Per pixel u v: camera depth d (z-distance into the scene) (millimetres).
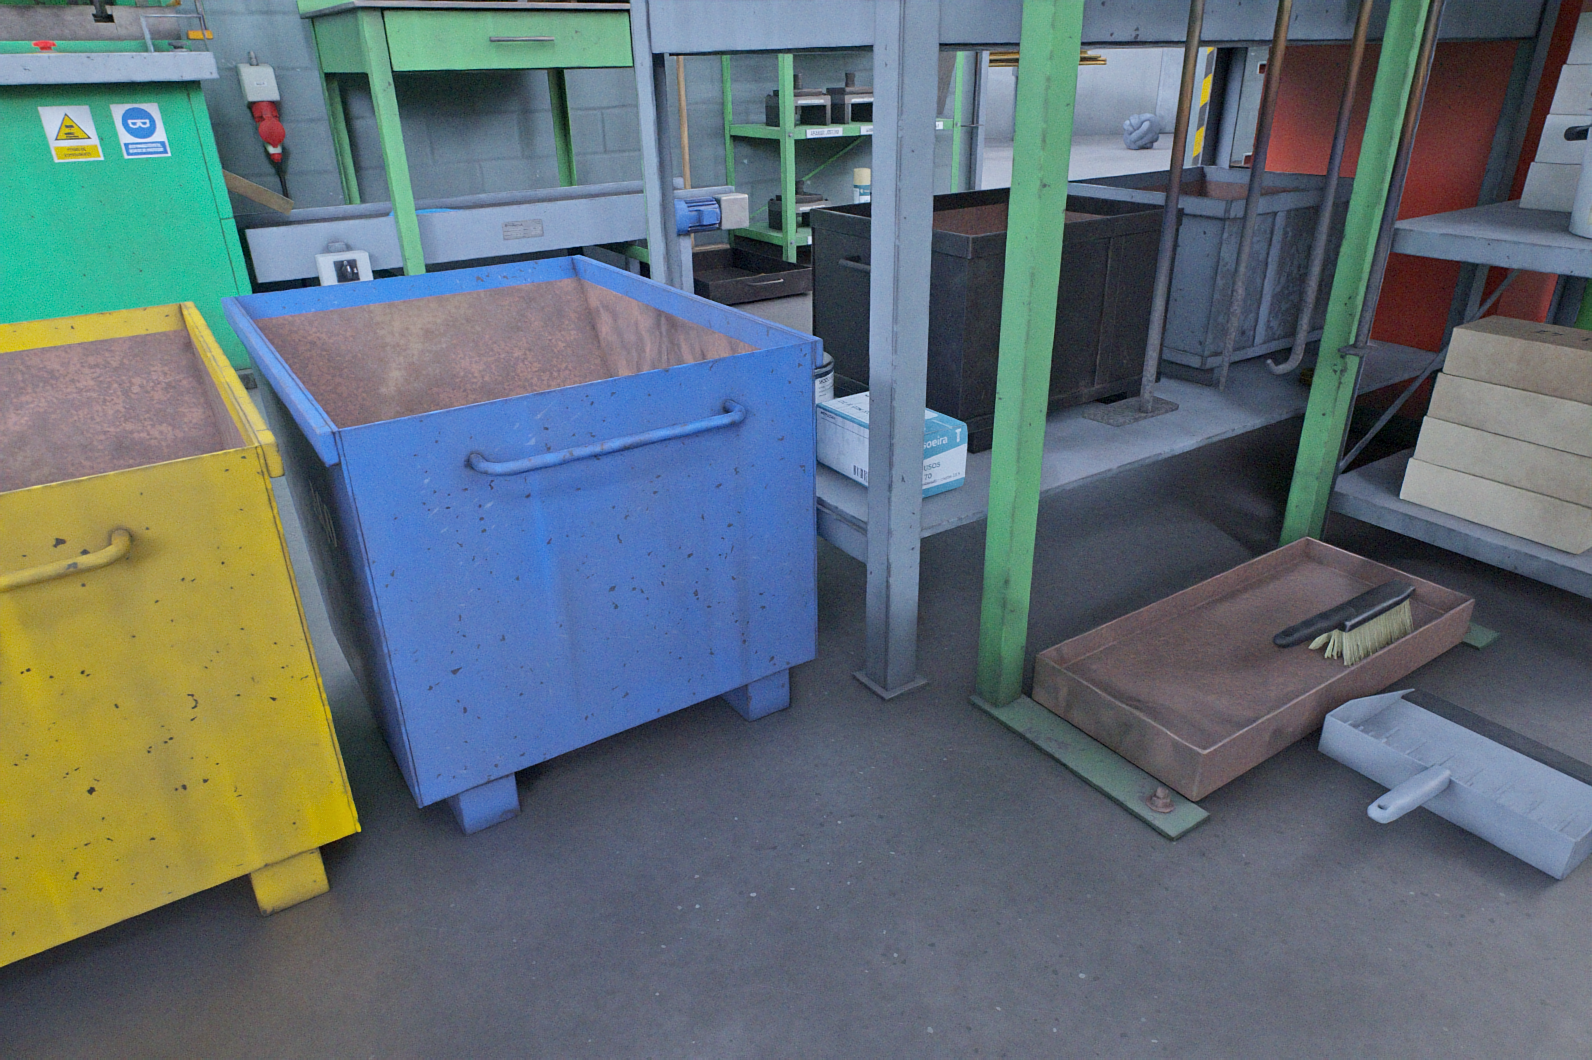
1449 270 1845
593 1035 820
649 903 947
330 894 965
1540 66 1605
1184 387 1673
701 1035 818
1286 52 1991
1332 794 1069
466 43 2520
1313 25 1266
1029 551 1137
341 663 1340
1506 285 1654
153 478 758
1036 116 936
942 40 967
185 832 864
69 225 2225
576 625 1012
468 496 902
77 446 1203
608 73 3468
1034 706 1213
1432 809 1040
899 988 856
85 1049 816
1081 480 1325
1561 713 1191
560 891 963
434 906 949
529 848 1017
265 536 817
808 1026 824
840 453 1335
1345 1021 819
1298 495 1485
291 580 841
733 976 870
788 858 998
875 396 1112
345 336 1369
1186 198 1588
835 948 896
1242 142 5480
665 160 1449
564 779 1114
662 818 1054
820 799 1076
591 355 1530
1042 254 987
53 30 2144
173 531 778
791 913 933
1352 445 2009
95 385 1223
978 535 1663
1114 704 1112
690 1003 846
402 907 948
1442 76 1777
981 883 963
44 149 2157
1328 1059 789
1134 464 1378
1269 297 1670
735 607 1120
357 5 2340
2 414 1174
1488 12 1477
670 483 1016
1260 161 1031
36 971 888
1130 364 1534
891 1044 807
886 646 1220
